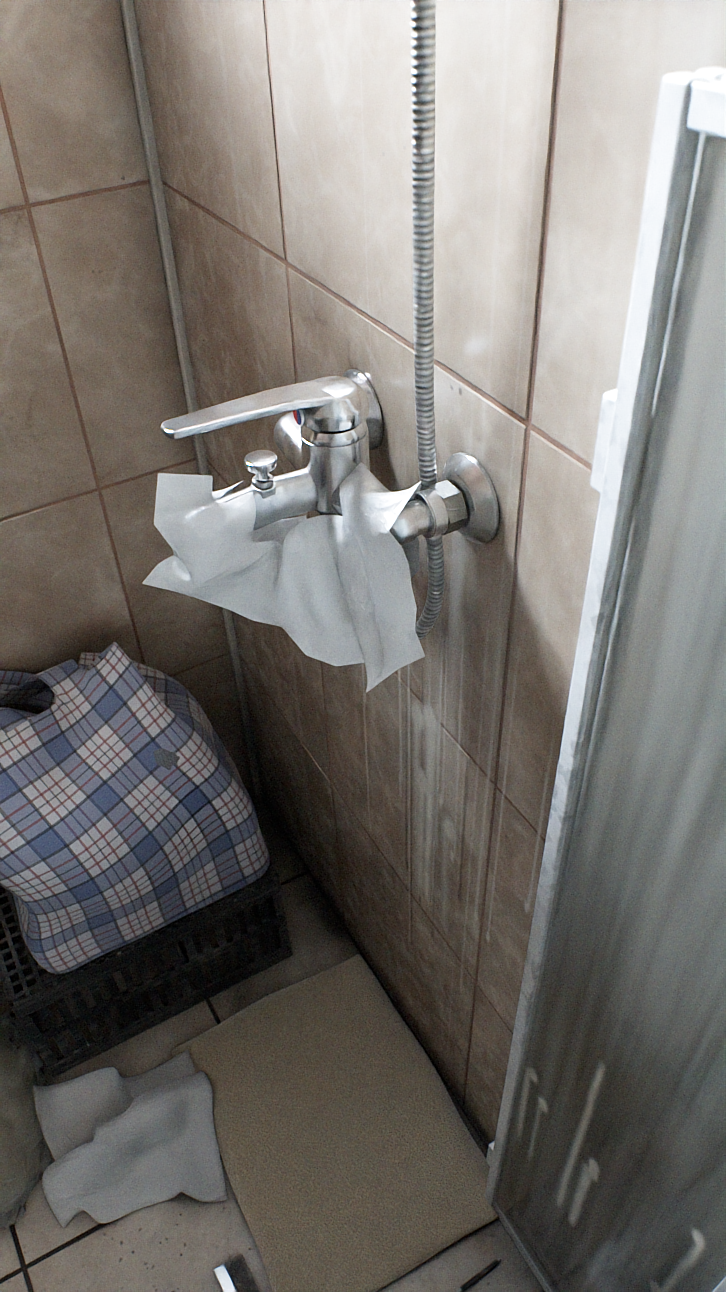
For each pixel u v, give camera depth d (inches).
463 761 32.05
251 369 36.25
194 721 45.21
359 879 49.56
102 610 48.74
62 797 40.47
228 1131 47.28
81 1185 44.47
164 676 48.31
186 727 44.13
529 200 18.84
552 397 20.58
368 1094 48.45
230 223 32.81
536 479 22.26
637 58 15.19
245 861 47.57
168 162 35.99
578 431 20.23
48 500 43.57
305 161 26.42
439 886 38.85
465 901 36.81
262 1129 47.31
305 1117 47.76
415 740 35.25
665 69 14.80
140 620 50.38
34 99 33.78
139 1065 50.31
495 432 23.07
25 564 44.89
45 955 43.53
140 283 39.85
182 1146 46.74
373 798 42.35
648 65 15.05
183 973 50.27
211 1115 47.61
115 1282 42.56
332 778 47.04
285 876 59.07
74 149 35.47
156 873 43.48
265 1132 47.19
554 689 25.04
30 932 42.77
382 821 42.42
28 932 42.91
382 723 37.74
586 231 17.76
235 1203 45.04
